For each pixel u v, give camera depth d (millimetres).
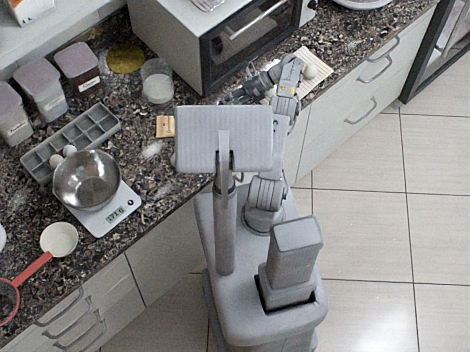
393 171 3013
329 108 2434
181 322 2672
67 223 1848
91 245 1862
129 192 1921
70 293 1821
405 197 2954
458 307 2726
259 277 1821
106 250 1856
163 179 1963
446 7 2462
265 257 1814
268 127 1202
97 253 1851
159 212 1913
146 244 2082
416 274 2788
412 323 2691
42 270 1825
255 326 1736
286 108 1749
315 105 2308
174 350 2620
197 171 1208
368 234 2867
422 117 3151
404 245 2847
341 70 2161
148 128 2043
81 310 2080
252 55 2116
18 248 1853
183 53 1973
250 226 1842
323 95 2289
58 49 2052
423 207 2933
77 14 1600
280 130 1739
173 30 1922
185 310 2695
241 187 1921
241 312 1744
